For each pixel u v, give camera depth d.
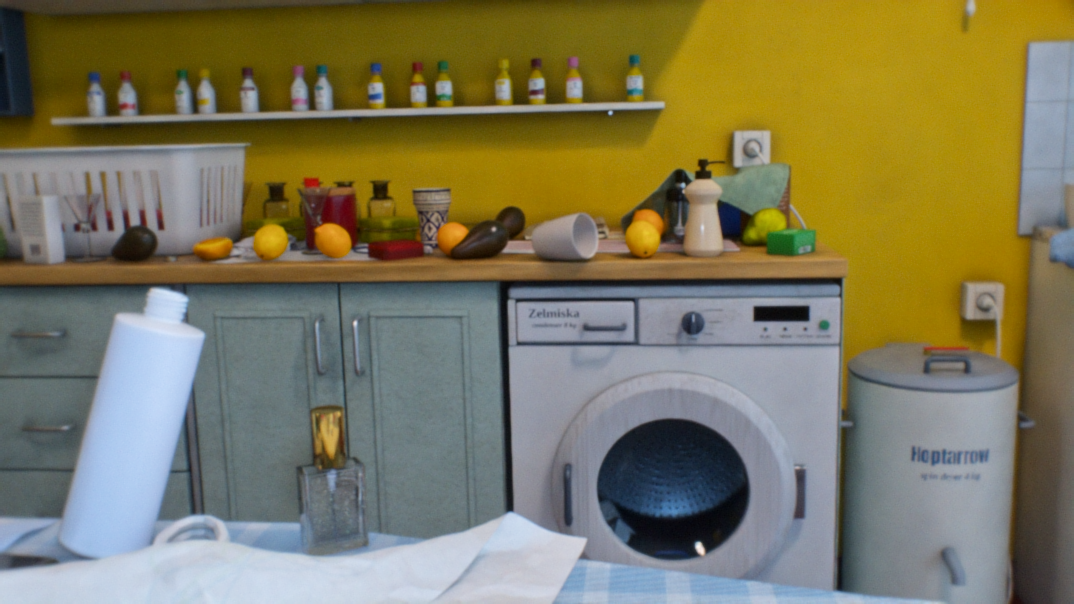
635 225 1.777
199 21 2.376
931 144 2.254
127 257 1.901
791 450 1.798
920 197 2.276
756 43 2.256
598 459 1.807
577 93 2.249
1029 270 2.278
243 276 1.821
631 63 2.232
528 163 2.353
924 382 1.956
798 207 2.307
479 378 1.830
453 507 1.877
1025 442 2.307
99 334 1.891
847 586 2.167
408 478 1.877
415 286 1.813
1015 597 2.359
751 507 1.793
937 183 2.267
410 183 2.390
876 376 2.020
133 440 0.576
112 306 1.879
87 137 2.452
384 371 1.846
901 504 2.008
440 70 2.281
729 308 1.761
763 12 2.243
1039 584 2.231
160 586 0.499
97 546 0.576
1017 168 2.244
